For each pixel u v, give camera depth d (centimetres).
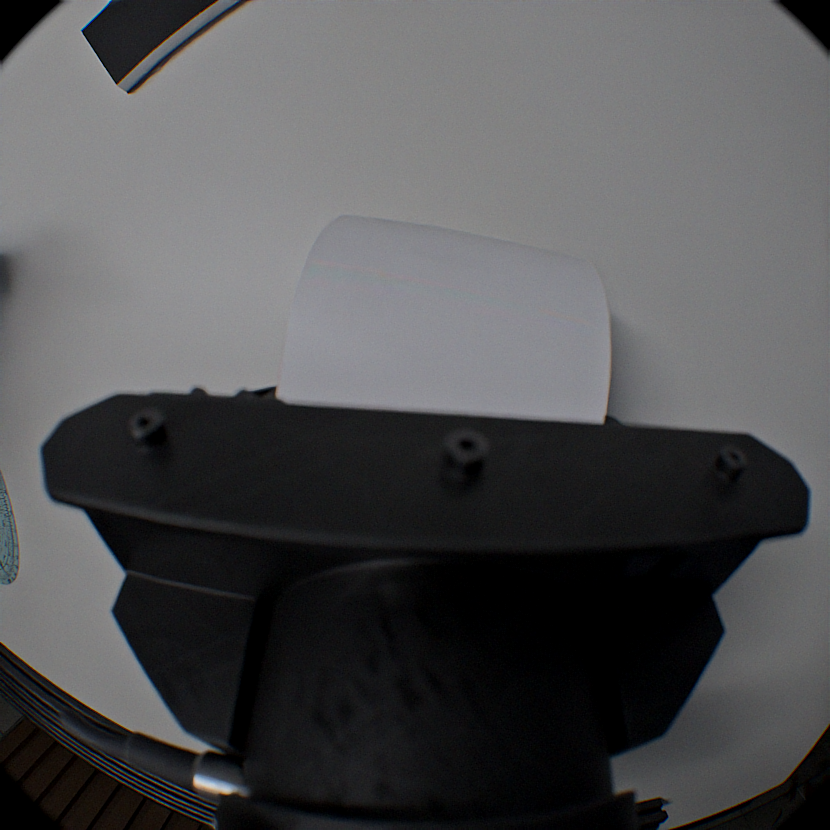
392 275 10.0
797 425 19.2
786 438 19.3
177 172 19.2
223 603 6.2
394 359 9.7
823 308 18.2
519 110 18.1
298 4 17.4
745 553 5.9
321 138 18.7
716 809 24.1
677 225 18.4
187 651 5.4
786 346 18.7
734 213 18.0
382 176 18.9
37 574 23.2
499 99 18.0
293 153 18.9
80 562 22.6
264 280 19.8
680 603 6.6
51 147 19.1
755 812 70.9
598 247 18.8
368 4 17.3
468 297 9.9
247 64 18.2
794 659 21.2
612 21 16.6
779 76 15.7
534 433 5.3
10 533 22.8
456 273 10.1
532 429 5.3
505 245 11.6
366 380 9.8
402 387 9.8
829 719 22.3
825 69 14.4
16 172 19.3
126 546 5.7
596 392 9.6
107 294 20.2
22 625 24.5
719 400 19.4
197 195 19.3
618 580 6.0
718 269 18.5
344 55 18.0
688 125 17.4
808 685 21.5
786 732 22.4
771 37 14.9
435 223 19.1
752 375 19.1
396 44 17.8
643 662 5.7
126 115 18.7
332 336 9.7
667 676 5.5
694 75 16.8
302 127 18.7
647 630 6.2
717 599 20.7
